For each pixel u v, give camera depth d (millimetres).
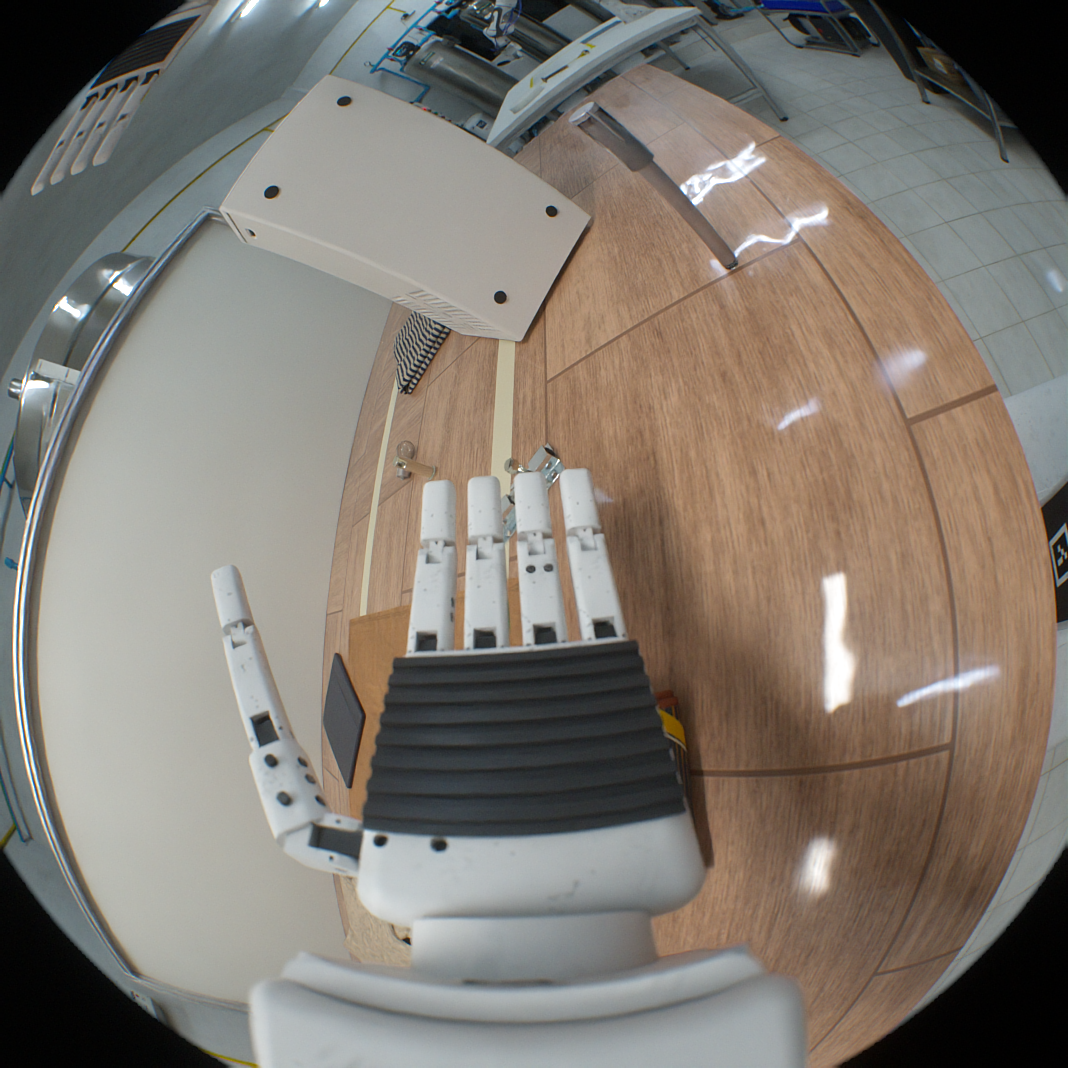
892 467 126
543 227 313
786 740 135
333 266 315
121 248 1041
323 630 646
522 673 112
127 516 438
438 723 98
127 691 367
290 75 1584
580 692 105
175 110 632
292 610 618
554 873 64
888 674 110
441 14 1290
